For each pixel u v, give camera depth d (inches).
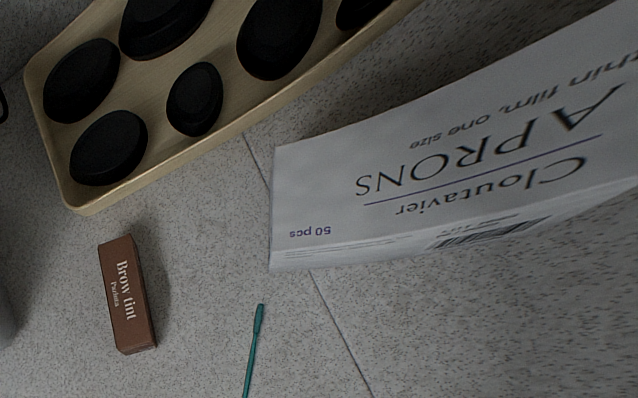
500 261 12.30
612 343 11.69
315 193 12.19
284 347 13.87
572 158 10.73
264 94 14.86
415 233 11.36
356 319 13.17
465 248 12.53
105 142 15.72
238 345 14.42
